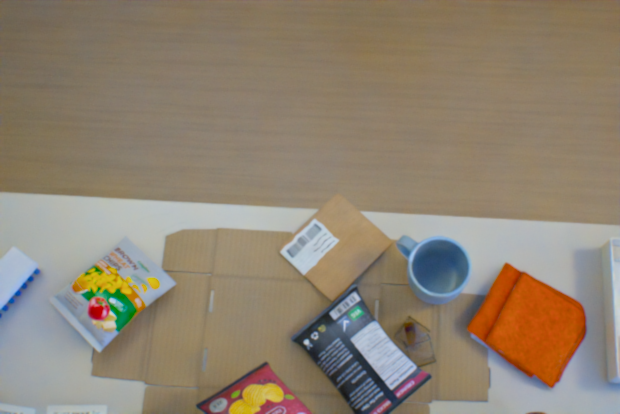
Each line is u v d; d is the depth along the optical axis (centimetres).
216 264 127.7
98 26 236.2
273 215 130.4
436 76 227.5
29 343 124.8
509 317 121.1
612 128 220.6
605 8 233.0
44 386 122.6
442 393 120.1
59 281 127.9
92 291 121.3
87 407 120.6
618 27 230.8
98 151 223.1
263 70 229.8
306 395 120.7
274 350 123.0
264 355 122.8
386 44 231.3
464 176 217.4
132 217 131.1
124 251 126.9
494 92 225.3
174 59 231.8
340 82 227.8
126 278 123.2
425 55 229.8
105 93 228.9
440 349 122.3
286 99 226.5
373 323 119.3
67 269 128.5
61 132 225.3
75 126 225.8
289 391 112.3
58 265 128.8
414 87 226.5
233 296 125.9
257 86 228.1
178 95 228.0
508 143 220.1
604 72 226.3
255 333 123.9
